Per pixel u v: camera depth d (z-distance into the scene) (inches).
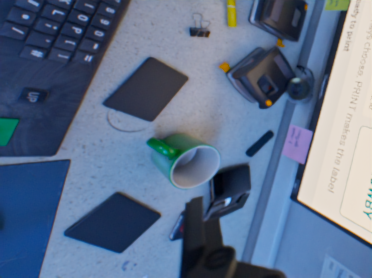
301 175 18.09
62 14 11.01
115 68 13.35
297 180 18.02
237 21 19.26
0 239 10.85
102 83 12.99
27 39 10.33
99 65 12.77
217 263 2.99
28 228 11.52
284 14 20.01
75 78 11.79
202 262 2.98
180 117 16.74
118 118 13.82
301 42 26.27
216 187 19.00
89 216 13.26
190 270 3.05
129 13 13.47
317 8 27.24
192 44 16.61
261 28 21.04
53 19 10.89
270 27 19.86
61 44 11.13
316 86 23.16
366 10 18.53
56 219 12.35
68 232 12.64
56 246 12.51
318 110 18.70
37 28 10.47
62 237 12.65
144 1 13.95
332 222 15.92
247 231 24.04
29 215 11.48
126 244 15.00
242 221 23.25
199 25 16.80
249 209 23.78
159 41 14.92
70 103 11.79
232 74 18.54
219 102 19.09
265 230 22.18
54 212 12.17
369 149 15.74
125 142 14.29
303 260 20.78
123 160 14.36
